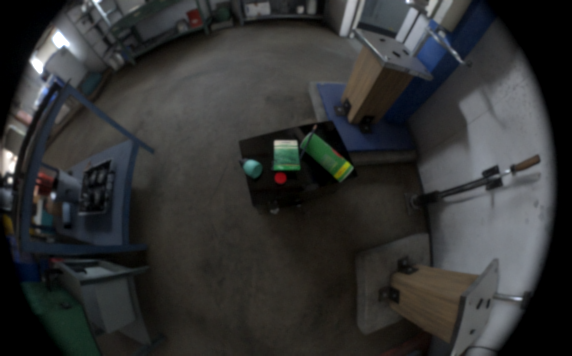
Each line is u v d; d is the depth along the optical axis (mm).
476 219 381
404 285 475
